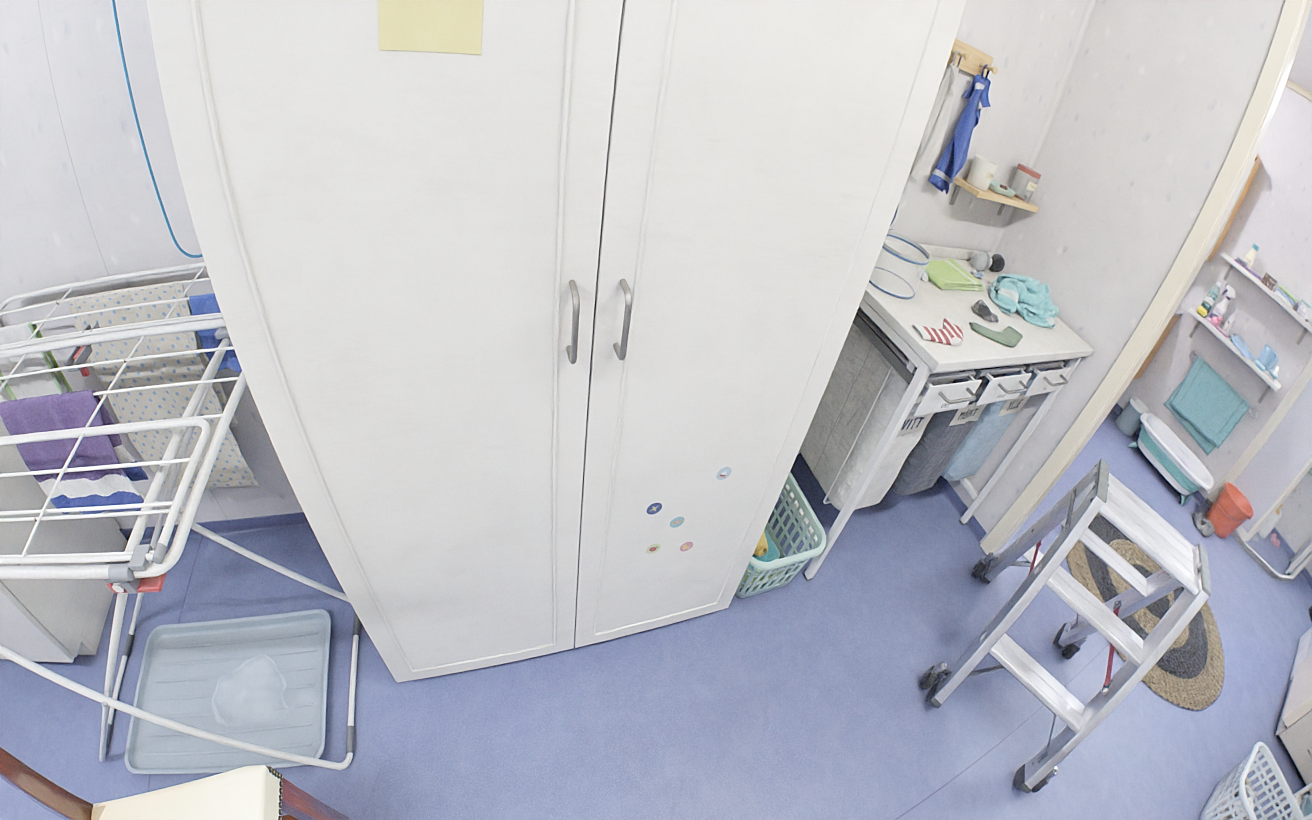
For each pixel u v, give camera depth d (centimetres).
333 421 62.9
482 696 122.3
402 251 53.1
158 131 70.4
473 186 51.8
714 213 64.2
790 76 55.6
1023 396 157.1
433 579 91.3
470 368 66.0
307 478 66.8
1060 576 115.5
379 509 75.6
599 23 45.9
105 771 74.8
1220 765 118.5
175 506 47.3
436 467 74.5
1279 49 66.1
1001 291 144.4
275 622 119.7
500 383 69.2
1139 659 97.5
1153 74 106.0
